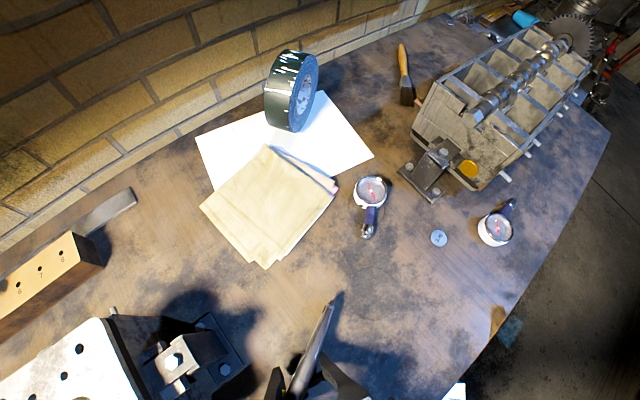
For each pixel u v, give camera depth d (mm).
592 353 1089
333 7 532
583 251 1348
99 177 452
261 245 397
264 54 514
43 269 311
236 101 560
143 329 278
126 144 448
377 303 376
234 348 338
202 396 290
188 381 314
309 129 516
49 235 387
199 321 344
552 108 373
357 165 484
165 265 383
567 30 463
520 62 418
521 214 455
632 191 1582
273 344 344
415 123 453
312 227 425
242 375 323
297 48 559
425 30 717
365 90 578
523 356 1091
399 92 581
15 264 353
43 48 257
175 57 397
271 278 385
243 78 526
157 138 488
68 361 200
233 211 414
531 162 514
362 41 684
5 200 339
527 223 447
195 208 428
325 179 446
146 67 375
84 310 341
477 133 362
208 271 383
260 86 574
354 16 592
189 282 374
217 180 454
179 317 351
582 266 1306
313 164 479
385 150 503
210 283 376
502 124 346
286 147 492
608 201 1524
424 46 676
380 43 668
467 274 401
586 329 1145
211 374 314
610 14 1135
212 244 403
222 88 509
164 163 465
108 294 355
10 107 271
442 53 668
